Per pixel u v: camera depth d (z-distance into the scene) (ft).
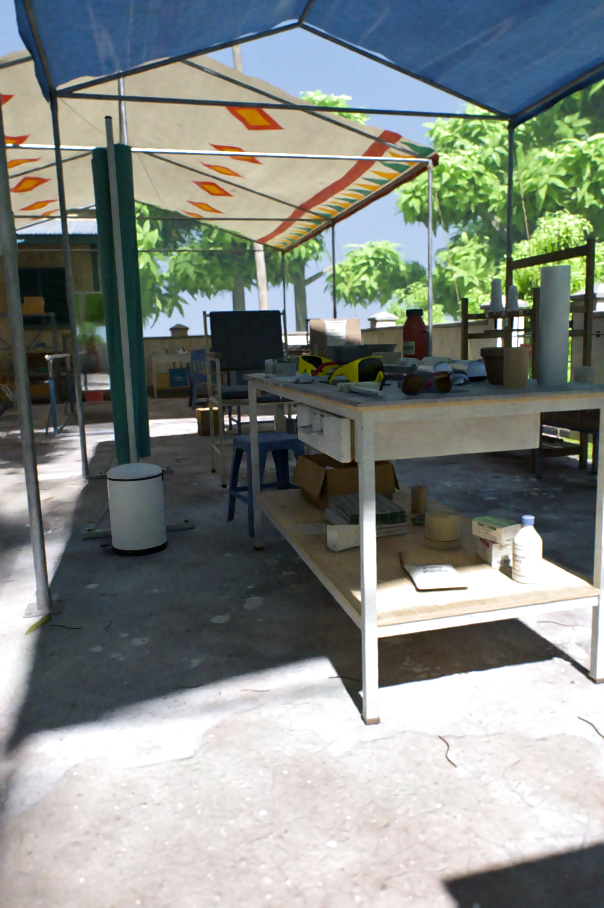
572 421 12.636
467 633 6.898
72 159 27.976
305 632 7.047
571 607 5.661
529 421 5.797
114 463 17.617
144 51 14.249
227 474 15.645
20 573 9.193
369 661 5.235
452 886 3.735
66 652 6.763
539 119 79.860
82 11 11.620
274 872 3.875
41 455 19.341
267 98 20.141
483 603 5.468
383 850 4.014
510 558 6.306
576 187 64.282
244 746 5.093
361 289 89.399
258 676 6.152
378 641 6.782
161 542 9.995
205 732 5.293
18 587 8.654
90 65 14.269
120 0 11.367
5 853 4.088
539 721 5.293
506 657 6.358
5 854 4.080
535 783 4.566
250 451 10.498
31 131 22.781
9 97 19.661
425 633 6.930
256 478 9.672
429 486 13.706
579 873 3.794
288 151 23.271
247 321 15.528
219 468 16.431
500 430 5.741
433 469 15.447
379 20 14.794
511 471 14.928
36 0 10.986
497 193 72.690
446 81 16.455
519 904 3.602
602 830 4.115
